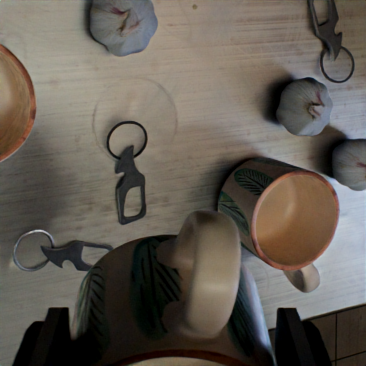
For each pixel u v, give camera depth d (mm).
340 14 535
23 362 195
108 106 472
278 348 220
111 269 237
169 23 476
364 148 534
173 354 192
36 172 461
